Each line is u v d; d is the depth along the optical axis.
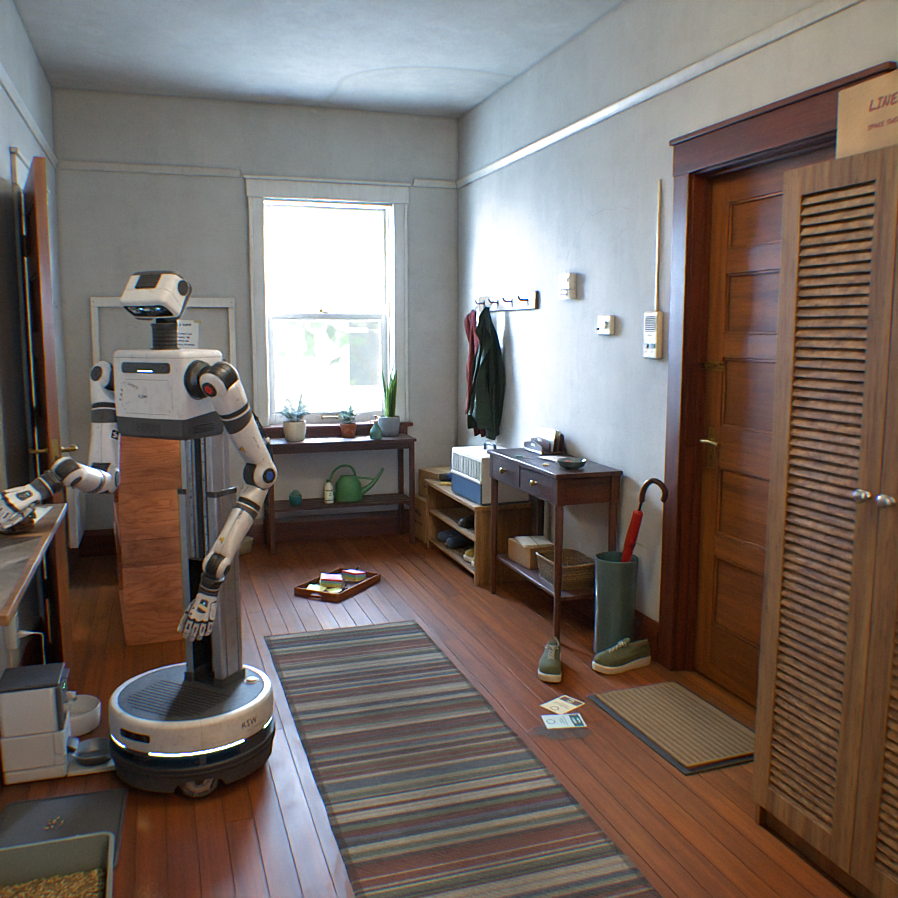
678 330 3.482
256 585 4.882
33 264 3.307
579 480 3.911
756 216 3.167
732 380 3.346
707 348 3.469
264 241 5.611
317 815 2.554
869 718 2.050
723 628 3.451
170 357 2.516
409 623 4.236
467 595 4.702
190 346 5.546
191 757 2.592
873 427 2.005
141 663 3.725
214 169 5.430
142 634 3.947
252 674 2.959
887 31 2.438
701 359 3.468
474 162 5.650
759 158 3.031
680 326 3.467
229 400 2.511
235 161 5.488
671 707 3.252
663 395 3.643
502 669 3.670
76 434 5.397
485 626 4.207
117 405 2.633
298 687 3.470
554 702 3.338
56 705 2.724
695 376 3.483
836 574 2.141
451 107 5.625
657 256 3.621
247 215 5.555
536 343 4.847
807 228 2.195
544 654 3.629
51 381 3.073
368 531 6.068
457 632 4.123
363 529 6.054
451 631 4.138
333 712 3.242
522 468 4.230
